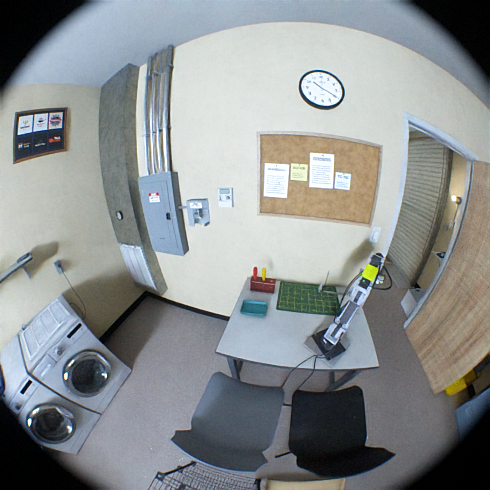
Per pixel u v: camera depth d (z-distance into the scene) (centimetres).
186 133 92.4
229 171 99.0
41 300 54.2
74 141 69.8
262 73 63.7
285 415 76.7
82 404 35.0
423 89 30.8
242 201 106.1
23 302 35.2
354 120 64.5
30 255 43.8
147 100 83.0
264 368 118.4
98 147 98.1
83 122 70.0
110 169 105.0
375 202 80.5
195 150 97.1
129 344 124.9
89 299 108.1
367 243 95.2
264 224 109.5
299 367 60.9
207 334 152.5
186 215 122.1
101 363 67.5
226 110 80.4
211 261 136.0
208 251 132.1
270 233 111.4
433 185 134.9
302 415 52.3
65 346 44.4
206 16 30.1
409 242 208.6
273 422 50.3
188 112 84.7
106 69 46.7
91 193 105.5
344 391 60.6
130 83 68.2
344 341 69.2
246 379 108.8
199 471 30.3
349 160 75.8
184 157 101.0
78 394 35.6
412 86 34.5
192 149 97.1
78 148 76.9
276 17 33.1
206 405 59.3
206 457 22.5
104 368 68.5
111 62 42.1
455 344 42.7
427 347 76.0
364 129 65.0
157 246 133.0
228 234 120.1
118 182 108.8
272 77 64.0
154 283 154.5
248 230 114.5
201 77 70.3
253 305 100.4
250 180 98.5
